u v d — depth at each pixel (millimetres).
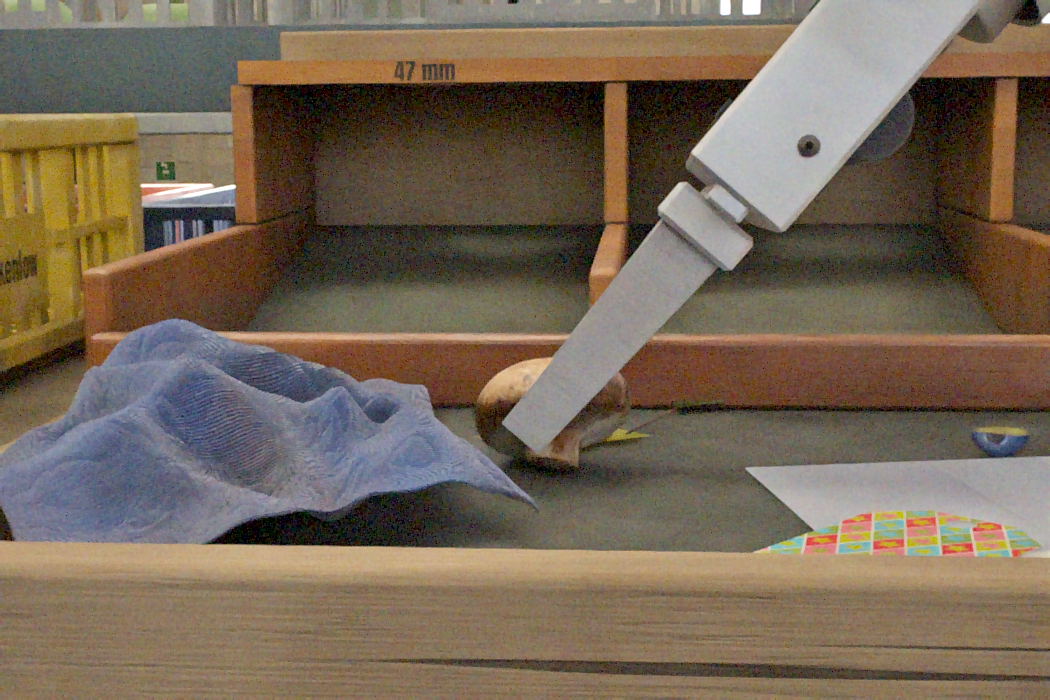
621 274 432
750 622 281
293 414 404
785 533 404
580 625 284
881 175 934
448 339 572
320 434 401
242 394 405
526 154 950
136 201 819
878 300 808
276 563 291
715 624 282
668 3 1350
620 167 795
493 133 950
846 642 280
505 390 459
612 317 436
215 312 738
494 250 908
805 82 397
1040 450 498
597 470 476
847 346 559
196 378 405
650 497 442
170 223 1573
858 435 523
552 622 284
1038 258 686
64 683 295
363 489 387
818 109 397
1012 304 734
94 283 592
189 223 1492
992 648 278
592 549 391
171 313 669
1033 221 931
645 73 782
